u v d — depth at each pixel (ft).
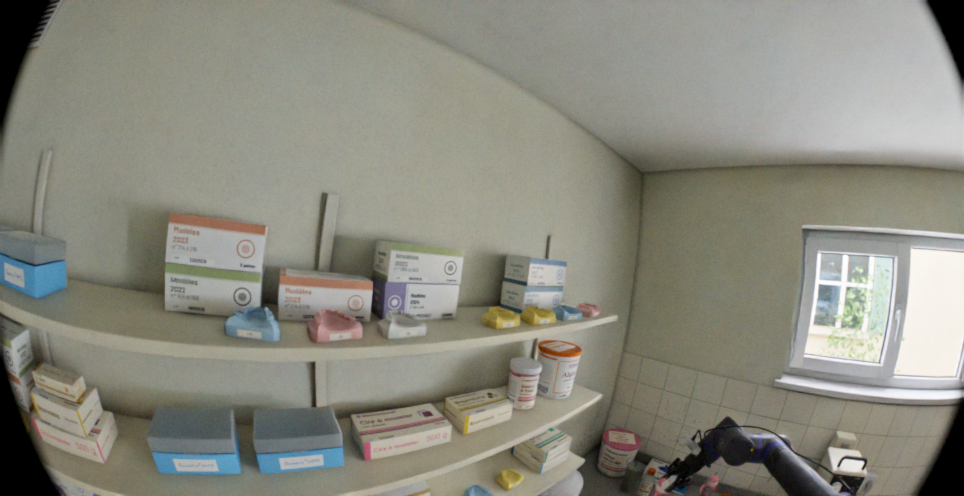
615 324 4.335
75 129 0.529
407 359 2.127
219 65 1.162
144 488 0.432
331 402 1.738
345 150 1.773
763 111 2.022
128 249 0.901
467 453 1.613
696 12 1.293
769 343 2.832
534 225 2.958
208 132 1.195
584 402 2.457
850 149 1.777
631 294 4.663
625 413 4.350
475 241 2.497
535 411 2.263
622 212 4.259
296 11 1.405
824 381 2.173
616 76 2.294
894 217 1.458
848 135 1.600
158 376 0.979
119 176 0.830
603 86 2.505
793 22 0.944
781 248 2.883
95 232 0.730
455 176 2.338
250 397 1.378
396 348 1.263
